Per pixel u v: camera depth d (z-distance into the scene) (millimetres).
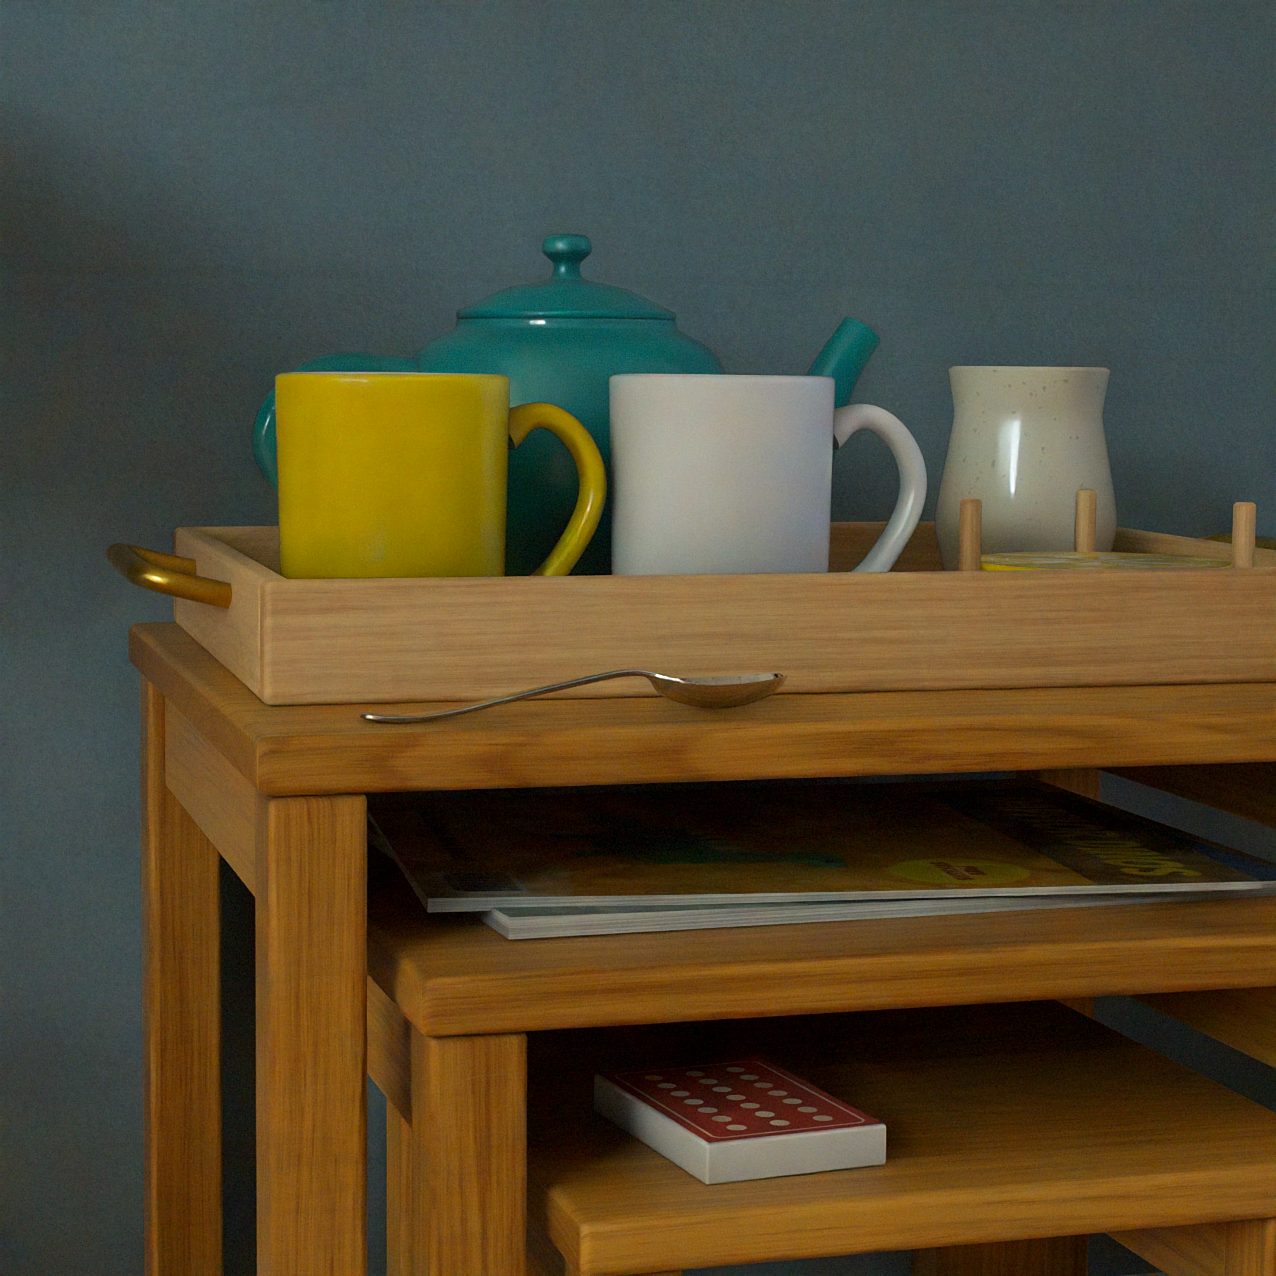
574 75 1227
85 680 1195
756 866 966
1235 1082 1364
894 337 1279
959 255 1283
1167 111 1304
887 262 1274
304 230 1201
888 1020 1082
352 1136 852
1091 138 1295
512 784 851
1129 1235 1008
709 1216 840
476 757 846
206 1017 1163
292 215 1199
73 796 1198
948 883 938
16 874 1195
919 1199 859
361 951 847
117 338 1184
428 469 932
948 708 910
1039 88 1286
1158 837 1031
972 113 1278
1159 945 895
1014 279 1292
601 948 874
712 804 1103
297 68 1194
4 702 1186
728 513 965
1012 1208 868
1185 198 1311
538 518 1044
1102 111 1295
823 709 905
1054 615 964
